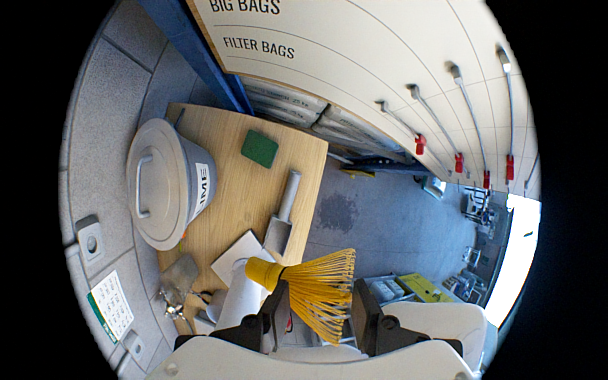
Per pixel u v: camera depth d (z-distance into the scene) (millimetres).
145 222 167
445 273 2410
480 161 123
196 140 351
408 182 1562
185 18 96
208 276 397
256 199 402
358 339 57
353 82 192
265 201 407
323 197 1366
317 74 205
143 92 180
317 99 660
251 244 398
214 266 384
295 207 424
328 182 1359
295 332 1085
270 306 66
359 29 97
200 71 260
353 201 1427
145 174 159
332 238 1429
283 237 416
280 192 412
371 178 1441
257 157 361
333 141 757
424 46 68
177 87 332
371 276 1607
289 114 950
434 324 60
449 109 112
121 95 100
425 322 73
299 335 1058
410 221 1646
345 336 1093
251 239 396
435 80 94
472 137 106
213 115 354
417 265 1844
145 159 141
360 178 1416
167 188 174
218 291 393
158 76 216
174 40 126
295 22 112
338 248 1456
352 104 257
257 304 287
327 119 845
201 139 354
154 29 103
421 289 1273
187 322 385
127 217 195
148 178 162
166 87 274
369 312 55
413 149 306
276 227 414
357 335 61
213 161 360
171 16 70
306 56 169
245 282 317
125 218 186
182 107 327
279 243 415
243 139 379
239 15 101
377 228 1527
